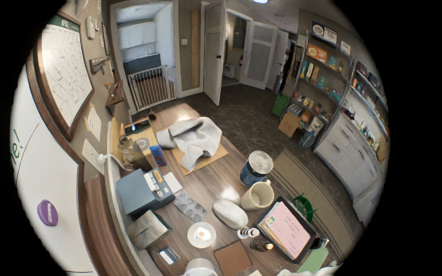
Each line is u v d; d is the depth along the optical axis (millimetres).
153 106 2223
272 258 178
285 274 99
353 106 648
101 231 98
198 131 529
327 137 1057
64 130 134
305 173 1134
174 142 499
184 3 1076
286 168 1224
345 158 766
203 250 233
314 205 793
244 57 2715
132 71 3121
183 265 193
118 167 418
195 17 1370
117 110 908
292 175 1143
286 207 288
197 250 233
